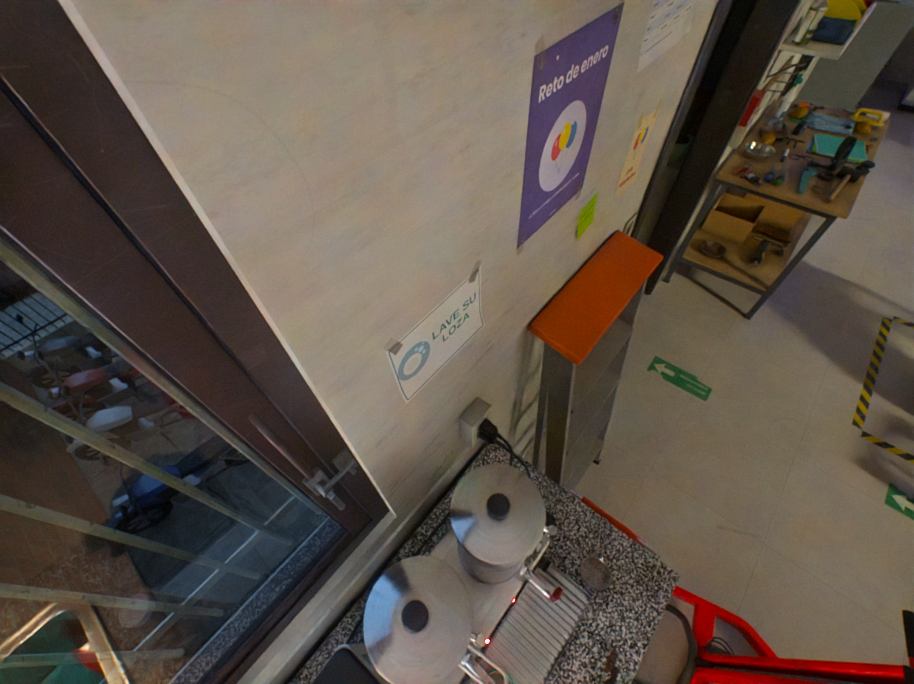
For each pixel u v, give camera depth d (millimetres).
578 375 1153
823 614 1600
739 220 2483
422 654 513
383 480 732
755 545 1757
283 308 350
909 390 2175
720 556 1738
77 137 211
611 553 970
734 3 2454
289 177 293
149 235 260
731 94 1724
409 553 988
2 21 174
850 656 1519
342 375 468
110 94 212
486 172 485
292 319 365
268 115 260
